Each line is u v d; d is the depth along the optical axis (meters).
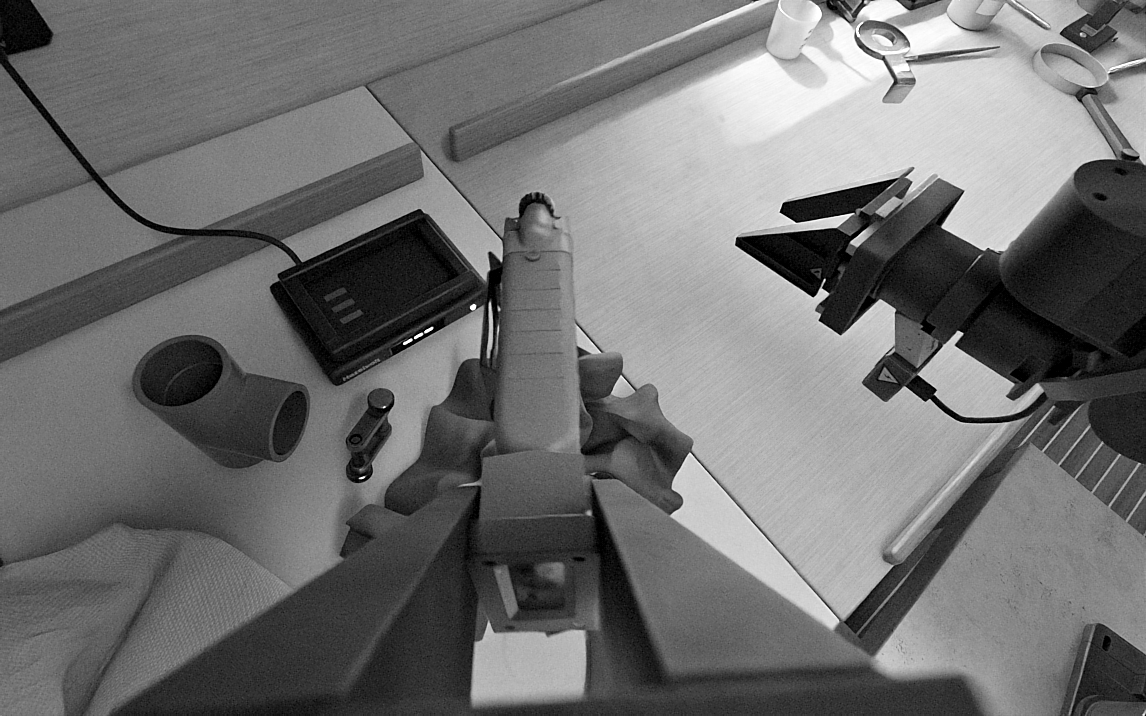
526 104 0.681
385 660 0.061
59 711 0.333
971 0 0.935
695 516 0.515
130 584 0.390
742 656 0.053
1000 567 0.569
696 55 0.827
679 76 0.811
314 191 0.580
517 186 0.676
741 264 0.661
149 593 0.397
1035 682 0.521
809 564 0.507
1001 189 0.781
